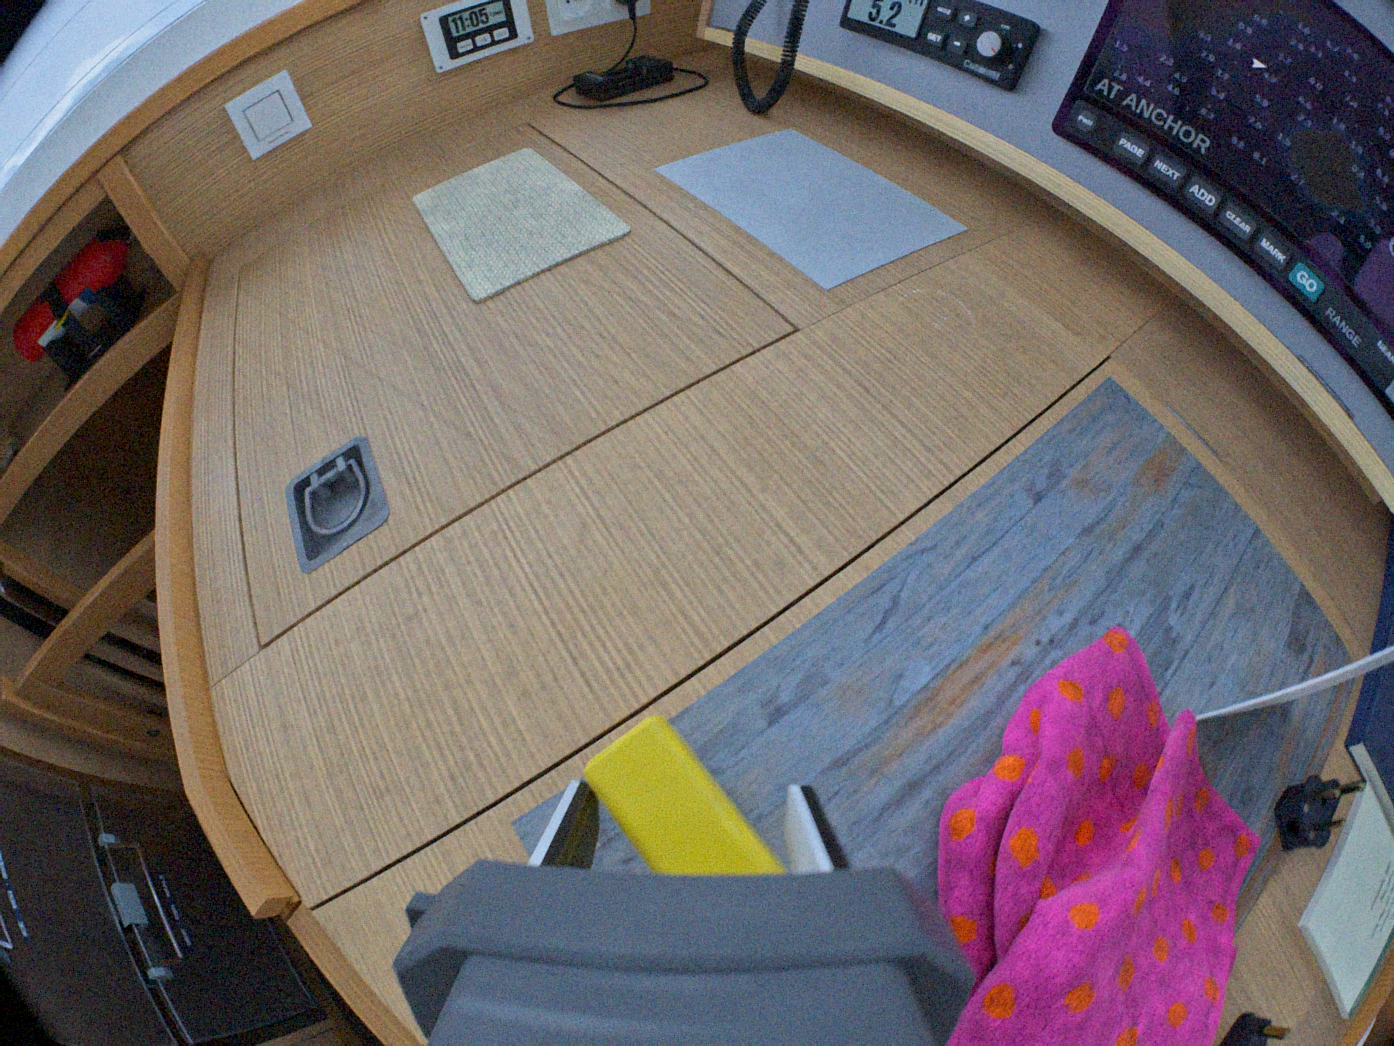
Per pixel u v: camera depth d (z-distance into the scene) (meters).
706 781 0.150
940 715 0.210
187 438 0.304
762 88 0.545
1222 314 0.272
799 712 0.213
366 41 0.391
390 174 0.481
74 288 0.370
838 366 0.309
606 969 0.073
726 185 0.415
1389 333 0.165
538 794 0.201
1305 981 0.114
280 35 0.313
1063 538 0.248
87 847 0.352
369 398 0.309
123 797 0.496
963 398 0.296
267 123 0.383
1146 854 0.140
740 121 0.489
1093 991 0.114
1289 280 0.217
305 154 0.447
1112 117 0.266
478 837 0.191
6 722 0.303
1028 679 0.215
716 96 0.531
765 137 0.465
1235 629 0.218
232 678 0.220
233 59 0.296
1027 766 0.178
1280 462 0.274
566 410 0.296
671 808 0.144
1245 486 0.265
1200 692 0.205
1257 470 0.271
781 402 0.296
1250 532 0.246
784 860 0.185
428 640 0.233
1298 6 0.103
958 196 0.413
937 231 0.381
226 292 0.400
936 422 0.288
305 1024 0.512
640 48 0.592
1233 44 0.166
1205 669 0.210
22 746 0.320
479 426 0.293
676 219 0.390
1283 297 0.226
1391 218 0.131
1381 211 0.136
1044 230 0.392
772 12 0.448
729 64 0.600
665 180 0.424
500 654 0.230
